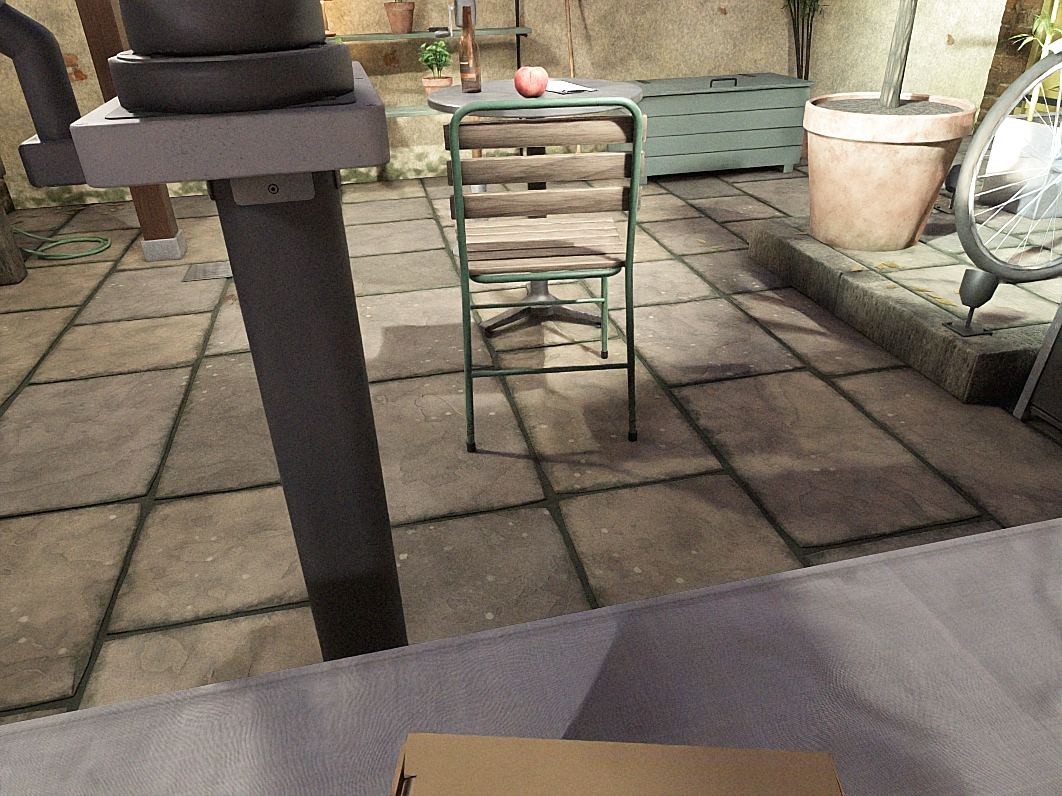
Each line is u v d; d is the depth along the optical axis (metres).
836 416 1.999
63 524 1.687
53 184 0.458
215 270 3.130
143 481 1.823
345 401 0.638
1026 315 2.163
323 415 0.638
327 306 0.595
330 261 0.581
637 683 0.302
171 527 1.668
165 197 3.197
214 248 3.401
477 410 2.077
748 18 4.448
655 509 1.676
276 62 0.380
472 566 1.531
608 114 4.393
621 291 2.815
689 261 3.079
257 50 0.385
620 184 4.211
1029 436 1.893
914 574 0.351
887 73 2.530
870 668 0.305
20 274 3.077
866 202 2.571
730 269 2.986
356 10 3.989
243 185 0.535
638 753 0.162
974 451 1.841
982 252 2.287
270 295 0.579
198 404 2.150
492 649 0.319
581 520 1.651
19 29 0.426
